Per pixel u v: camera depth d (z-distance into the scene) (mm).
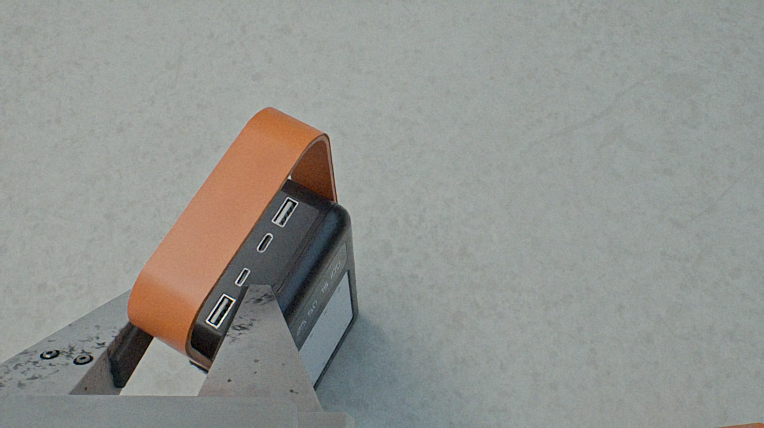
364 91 333
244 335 134
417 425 271
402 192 312
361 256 299
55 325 285
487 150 321
